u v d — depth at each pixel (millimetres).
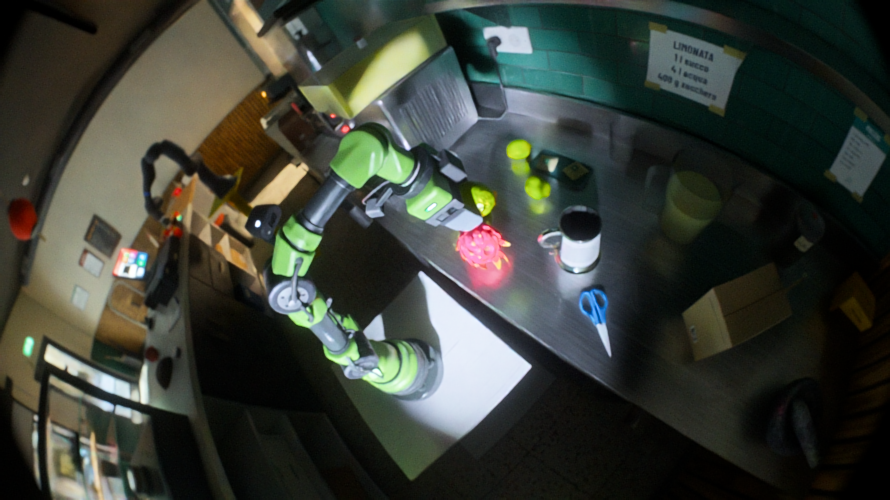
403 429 645
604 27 460
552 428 1044
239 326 1369
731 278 386
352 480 1031
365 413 703
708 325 312
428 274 1160
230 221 2502
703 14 183
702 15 186
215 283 1487
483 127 909
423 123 765
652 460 763
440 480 1057
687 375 347
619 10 400
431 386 649
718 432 257
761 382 252
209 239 1945
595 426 973
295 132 1407
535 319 526
